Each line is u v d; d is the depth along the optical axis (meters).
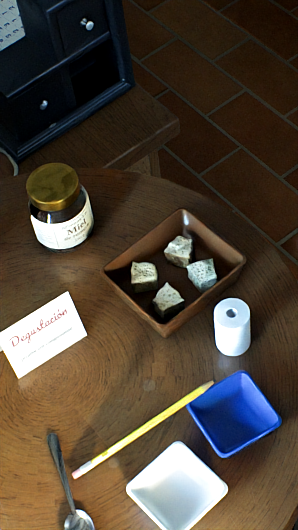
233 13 2.711
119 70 1.467
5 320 1.079
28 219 1.160
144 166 1.489
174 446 0.940
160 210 1.147
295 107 2.479
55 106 1.435
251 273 1.081
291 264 2.194
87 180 1.186
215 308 0.991
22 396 1.020
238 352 1.017
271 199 2.310
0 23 1.598
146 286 1.069
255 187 2.336
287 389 0.993
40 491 0.956
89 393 1.014
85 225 1.101
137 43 2.678
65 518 0.937
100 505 0.941
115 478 0.956
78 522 0.931
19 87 1.358
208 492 0.931
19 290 1.101
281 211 2.286
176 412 0.991
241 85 2.546
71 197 1.059
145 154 1.454
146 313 1.017
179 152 2.428
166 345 1.038
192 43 2.655
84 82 1.489
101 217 1.150
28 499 0.952
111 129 1.452
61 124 1.444
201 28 2.687
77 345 1.050
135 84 1.503
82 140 1.445
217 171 2.378
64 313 1.027
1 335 0.998
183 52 2.638
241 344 1.006
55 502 0.948
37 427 0.997
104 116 1.469
